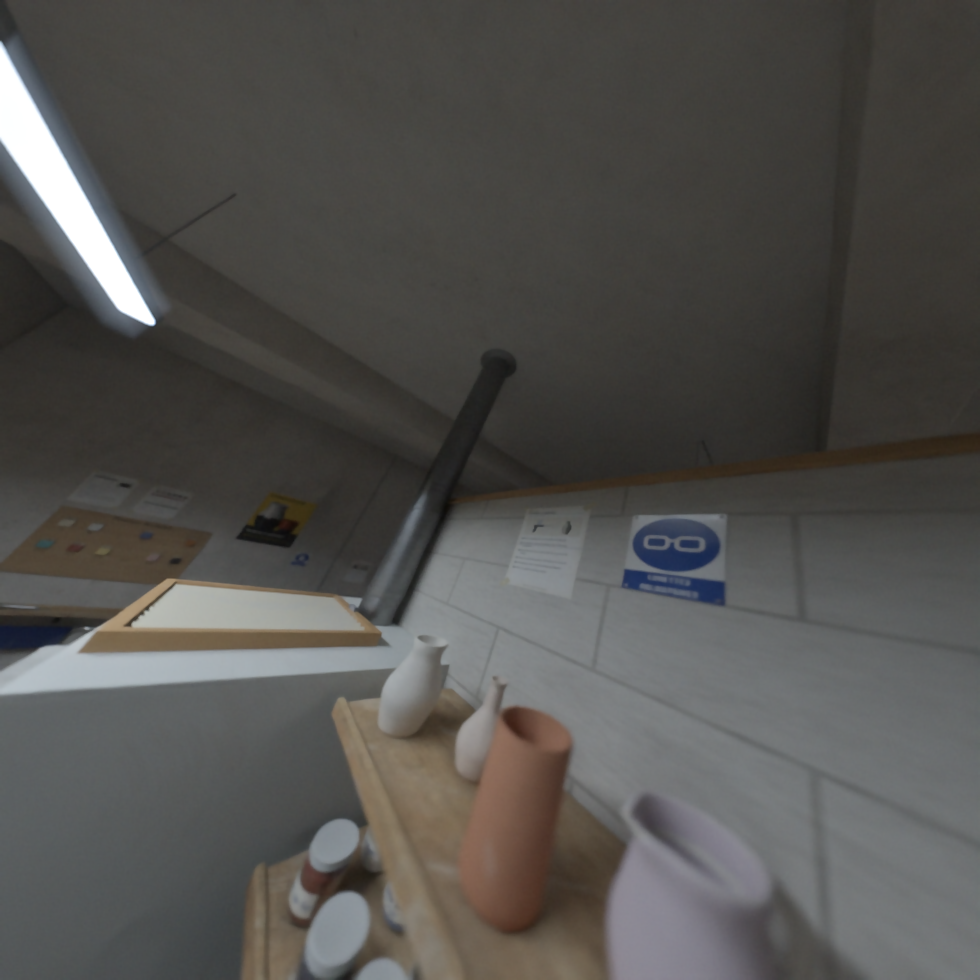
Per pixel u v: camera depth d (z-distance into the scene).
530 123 0.667
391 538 3.073
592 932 0.244
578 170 0.724
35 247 1.059
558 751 0.280
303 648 0.608
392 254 1.031
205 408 2.143
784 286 0.870
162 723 0.390
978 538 0.282
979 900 0.206
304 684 0.502
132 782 0.370
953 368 0.774
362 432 2.750
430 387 1.783
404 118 0.702
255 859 0.447
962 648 0.259
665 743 0.364
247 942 0.349
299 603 0.883
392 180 0.825
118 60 0.711
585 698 0.456
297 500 2.508
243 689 0.448
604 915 0.259
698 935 0.181
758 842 0.281
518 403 1.747
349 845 0.418
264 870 0.412
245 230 1.062
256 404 2.351
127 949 0.361
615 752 0.395
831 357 0.890
